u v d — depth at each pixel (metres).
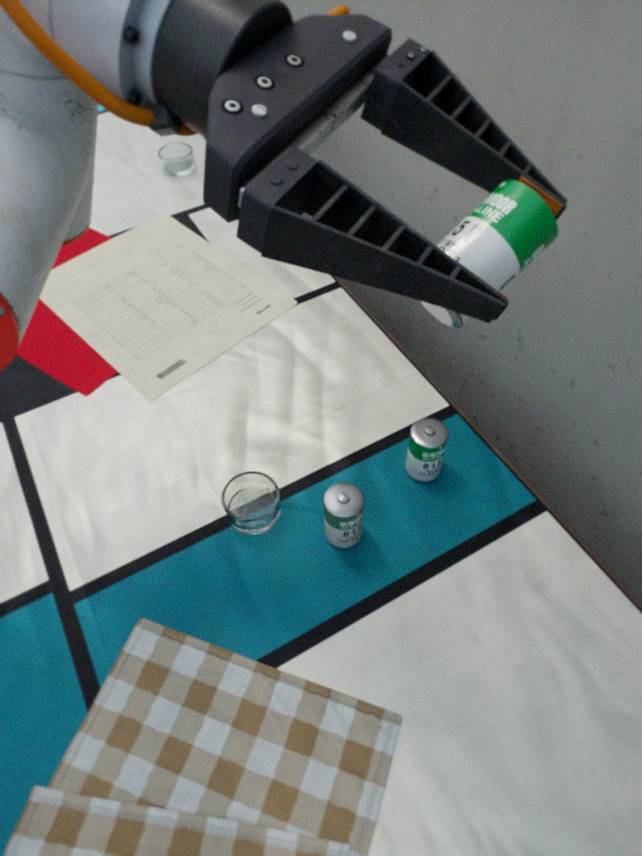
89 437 0.607
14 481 0.577
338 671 0.460
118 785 0.417
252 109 0.222
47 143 0.299
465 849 0.390
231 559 0.520
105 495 0.564
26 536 0.540
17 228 0.263
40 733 0.440
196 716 0.443
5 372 0.667
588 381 0.618
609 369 0.586
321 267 0.231
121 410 0.627
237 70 0.230
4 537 0.541
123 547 0.531
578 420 0.656
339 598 0.496
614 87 0.462
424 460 0.532
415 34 0.637
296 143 0.238
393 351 0.667
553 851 0.388
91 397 0.640
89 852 0.390
